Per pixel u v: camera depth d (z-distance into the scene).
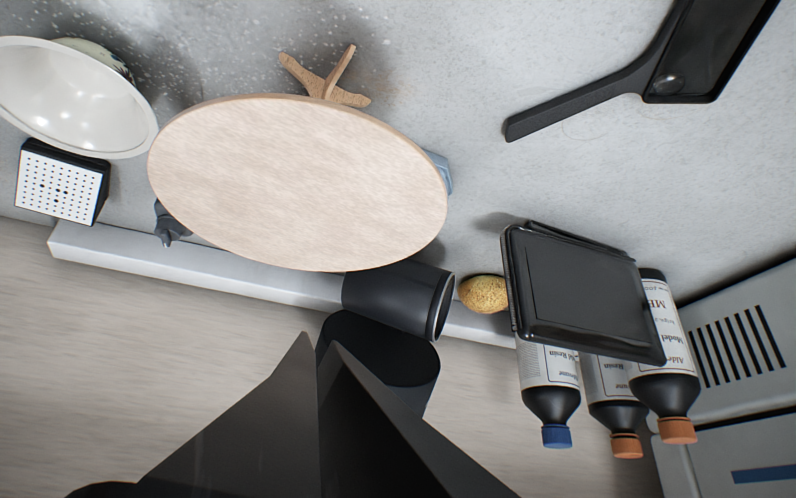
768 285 0.557
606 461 0.699
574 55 0.356
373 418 0.098
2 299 0.554
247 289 0.629
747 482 0.524
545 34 0.344
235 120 0.249
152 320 0.598
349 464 0.101
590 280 0.511
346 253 0.356
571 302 0.481
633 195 0.486
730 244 0.547
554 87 0.382
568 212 0.516
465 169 0.470
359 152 0.264
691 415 0.603
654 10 0.324
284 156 0.270
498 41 0.351
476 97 0.395
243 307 0.646
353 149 0.262
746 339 0.564
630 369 0.551
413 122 0.423
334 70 0.368
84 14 0.354
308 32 0.355
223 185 0.296
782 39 0.335
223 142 0.264
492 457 0.646
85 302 0.583
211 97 0.414
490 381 0.709
